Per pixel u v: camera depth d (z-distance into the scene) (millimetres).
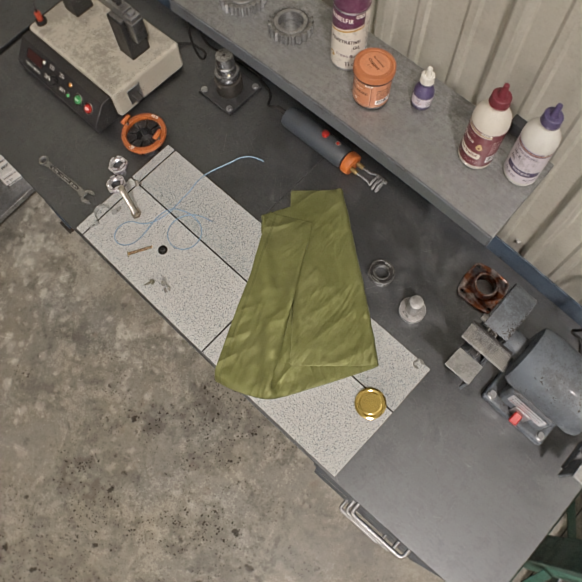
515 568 1200
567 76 924
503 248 1376
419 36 1115
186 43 1650
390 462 1283
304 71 1130
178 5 1193
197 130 1562
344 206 1462
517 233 1378
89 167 1538
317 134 1481
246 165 1523
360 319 1376
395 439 1298
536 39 915
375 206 1476
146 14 1702
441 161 1060
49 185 1526
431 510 1247
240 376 1350
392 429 1305
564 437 1284
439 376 1339
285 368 1353
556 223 1207
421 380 1337
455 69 1113
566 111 984
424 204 1474
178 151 1543
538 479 1258
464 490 1258
